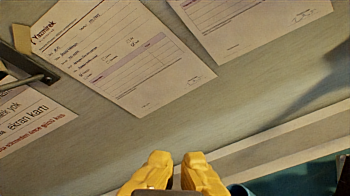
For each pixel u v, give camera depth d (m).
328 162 0.518
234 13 0.348
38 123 0.488
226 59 0.402
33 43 0.366
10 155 0.562
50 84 0.418
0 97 0.436
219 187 0.201
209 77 0.427
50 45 0.369
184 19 0.350
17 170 0.606
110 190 0.701
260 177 0.578
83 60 0.391
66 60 0.389
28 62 0.385
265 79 0.438
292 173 0.545
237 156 0.560
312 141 0.533
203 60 0.403
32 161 0.582
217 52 0.392
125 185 0.202
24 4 0.327
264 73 0.428
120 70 0.407
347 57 0.413
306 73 0.433
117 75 0.414
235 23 0.358
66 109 0.465
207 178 0.212
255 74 0.429
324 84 0.453
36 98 0.442
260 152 0.553
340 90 0.466
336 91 0.467
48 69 0.400
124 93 0.443
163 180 0.219
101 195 0.704
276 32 0.372
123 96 0.448
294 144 0.537
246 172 0.603
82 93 0.441
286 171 0.554
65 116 0.478
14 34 0.354
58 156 0.573
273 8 0.345
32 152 0.557
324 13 0.354
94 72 0.408
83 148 0.556
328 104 0.491
